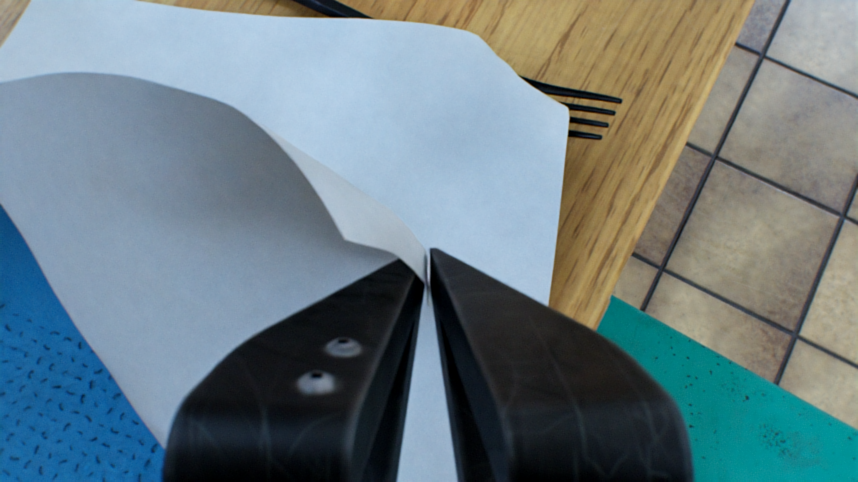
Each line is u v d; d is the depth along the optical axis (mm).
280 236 160
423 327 170
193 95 127
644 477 70
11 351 225
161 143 149
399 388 119
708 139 1067
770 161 1054
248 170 148
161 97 135
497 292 112
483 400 83
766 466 319
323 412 73
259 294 168
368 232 112
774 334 974
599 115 259
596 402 74
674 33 270
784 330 977
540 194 234
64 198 168
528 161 234
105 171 159
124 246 168
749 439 323
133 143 152
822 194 1037
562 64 266
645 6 274
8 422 219
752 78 1101
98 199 164
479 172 240
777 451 321
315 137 256
